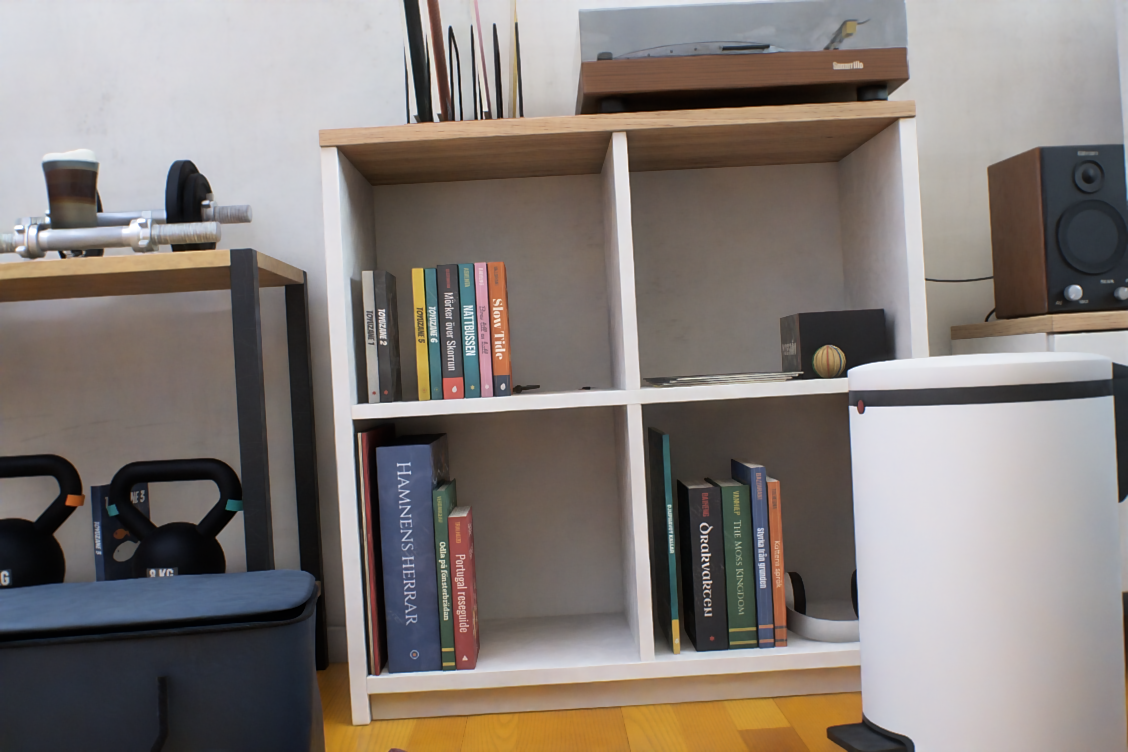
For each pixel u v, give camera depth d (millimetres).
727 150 1741
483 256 1888
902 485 1158
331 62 1924
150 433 1923
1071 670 1109
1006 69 1938
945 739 1132
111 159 1920
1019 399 1106
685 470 1894
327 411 1927
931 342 1939
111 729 1081
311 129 1924
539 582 1892
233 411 1925
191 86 1921
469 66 1927
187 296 1923
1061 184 1616
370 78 1925
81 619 1081
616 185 1561
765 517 1598
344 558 1555
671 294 1892
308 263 1925
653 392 1562
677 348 1893
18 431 1921
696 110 1552
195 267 1535
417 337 1603
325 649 1877
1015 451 1106
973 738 1118
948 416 1125
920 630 1147
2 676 1065
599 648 1653
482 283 1601
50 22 1918
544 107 1929
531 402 1560
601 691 1584
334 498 1928
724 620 1600
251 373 1536
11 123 1918
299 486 1867
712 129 1578
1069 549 1111
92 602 1153
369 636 1563
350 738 1504
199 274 1619
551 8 1928
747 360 1894
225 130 1922
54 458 1688
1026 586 1105
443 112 1610
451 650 1568
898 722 1171
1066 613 1109
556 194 1889
